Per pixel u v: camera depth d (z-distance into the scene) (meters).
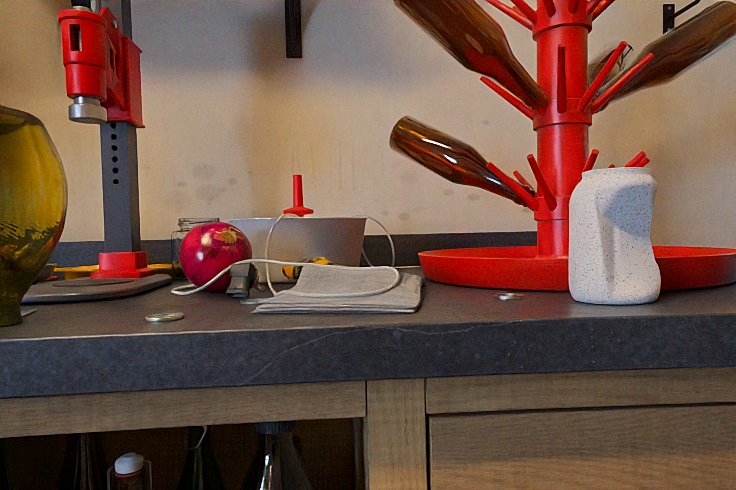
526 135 0.988
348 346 0.369
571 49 0.656
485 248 0.870
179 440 0.926
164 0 0.932
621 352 0.384
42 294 0.527
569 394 0.409
